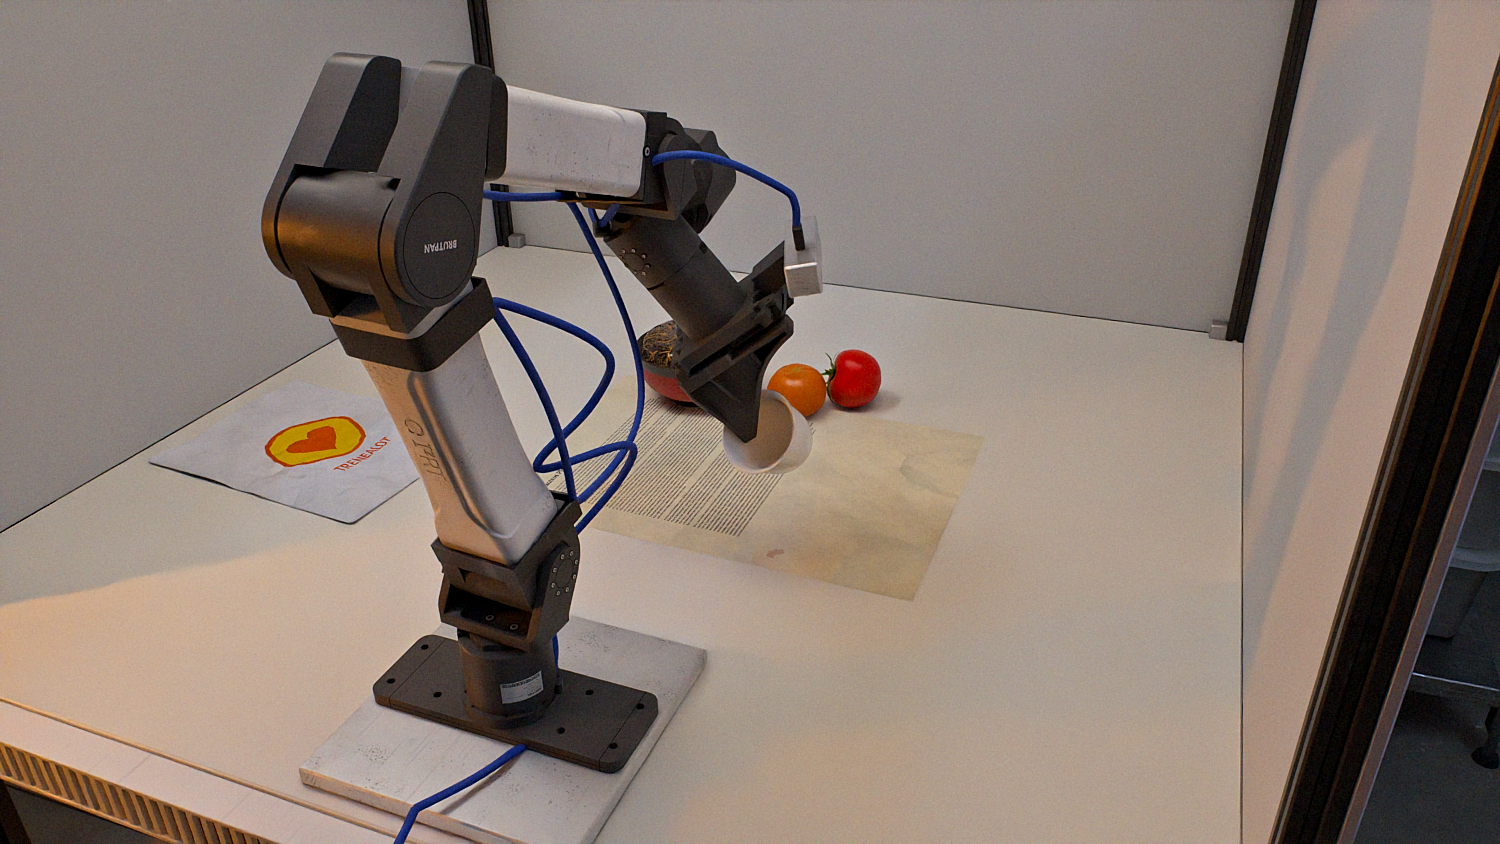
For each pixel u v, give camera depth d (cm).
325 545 99.7
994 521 101.6
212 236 119.4
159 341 115.2
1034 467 110.0
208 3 114.1
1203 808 71.9
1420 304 46.7
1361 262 62.6
